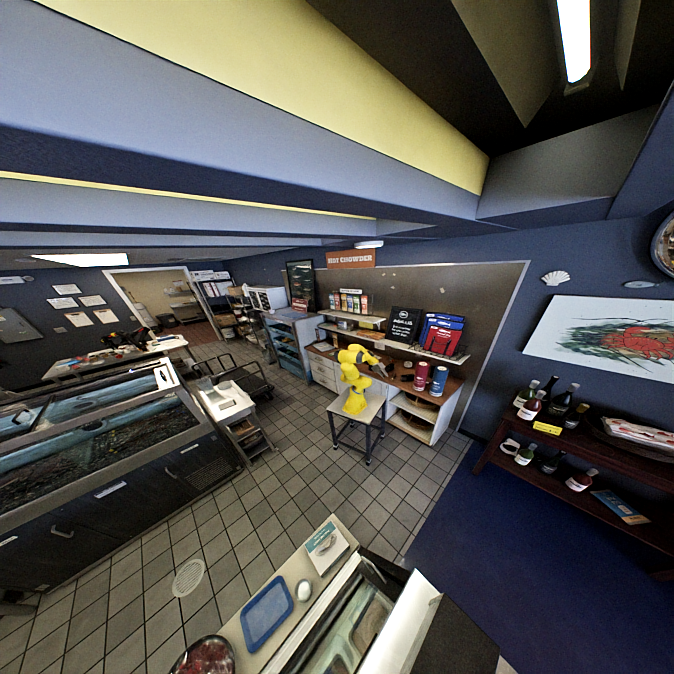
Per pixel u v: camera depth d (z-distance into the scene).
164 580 1.240
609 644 0.949
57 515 1.057
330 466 1.865
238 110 0.205
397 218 0.544
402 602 0.453
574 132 0.472
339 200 0.350
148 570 1.287
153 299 6.754
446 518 1.442
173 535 1.450
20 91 0.134
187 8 0.163
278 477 1.799
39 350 3.474
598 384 1.199
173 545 1.397
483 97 0.529
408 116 0.342
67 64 0.140
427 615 0.405
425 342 1.734
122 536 1.326
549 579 1.146
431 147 0.406
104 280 3.660
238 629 0.710
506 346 1.441
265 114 0.220
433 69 0.440
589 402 1.267
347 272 2.153
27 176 0.343
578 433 1.135
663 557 1.198
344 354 1.326
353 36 0.365
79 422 0.973
